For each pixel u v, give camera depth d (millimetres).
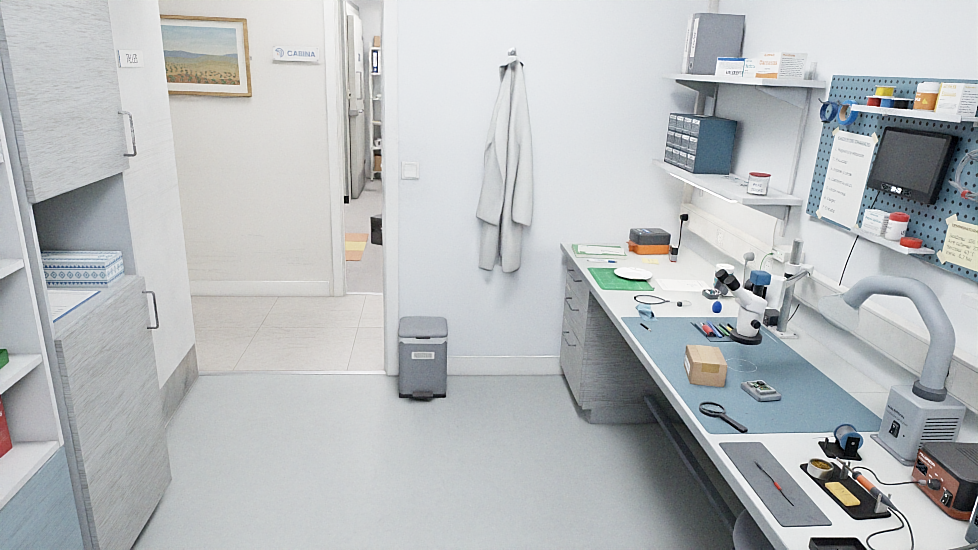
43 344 1625
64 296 1919
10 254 1536
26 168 1525
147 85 2688
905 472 1477
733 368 1960
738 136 2779
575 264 2960
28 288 1566
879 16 1917
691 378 1842
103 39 1869
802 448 1556
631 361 2997
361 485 2567
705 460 2833
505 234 3151
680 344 2116
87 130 1785
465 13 2945
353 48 7253
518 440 2923
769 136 2528
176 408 3026
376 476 2627
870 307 1877
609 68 3083
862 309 1905
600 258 3047
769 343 2155
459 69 3019
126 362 2034
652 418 3109
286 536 2276
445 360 3206
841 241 2085
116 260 2065
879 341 1832
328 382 3370
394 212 3192
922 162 1680
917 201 1684
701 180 2595
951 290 1647
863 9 1988
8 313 1580
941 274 1679
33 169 1540
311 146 4254
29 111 1522
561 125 3147
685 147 2828
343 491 2527
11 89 1468
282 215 4380
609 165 3232
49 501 1656
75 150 1725
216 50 4005
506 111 2974
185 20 3936
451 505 2474
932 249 1686
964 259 1584
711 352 1893
